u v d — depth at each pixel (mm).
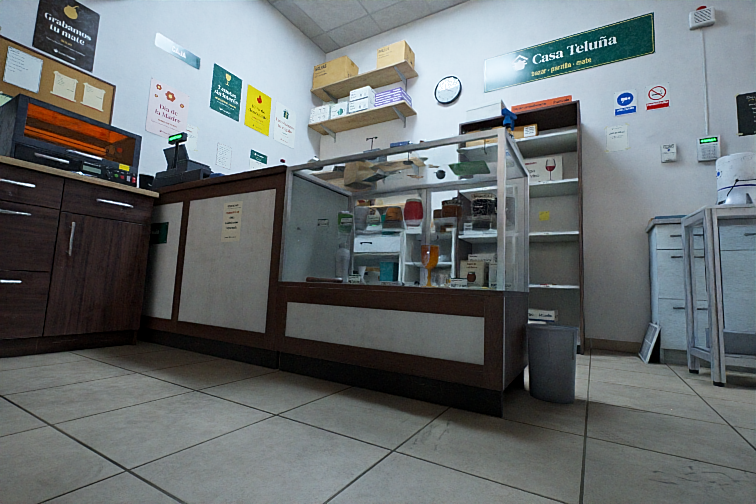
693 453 932
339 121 3949
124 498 641
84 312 1850
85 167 1919
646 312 2582
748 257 2065
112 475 715
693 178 2534
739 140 2433
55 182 1759
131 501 633
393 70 3679
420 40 3815
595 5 2985
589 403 1328
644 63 2762
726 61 2515
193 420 1007
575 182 2587
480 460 843
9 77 2034
